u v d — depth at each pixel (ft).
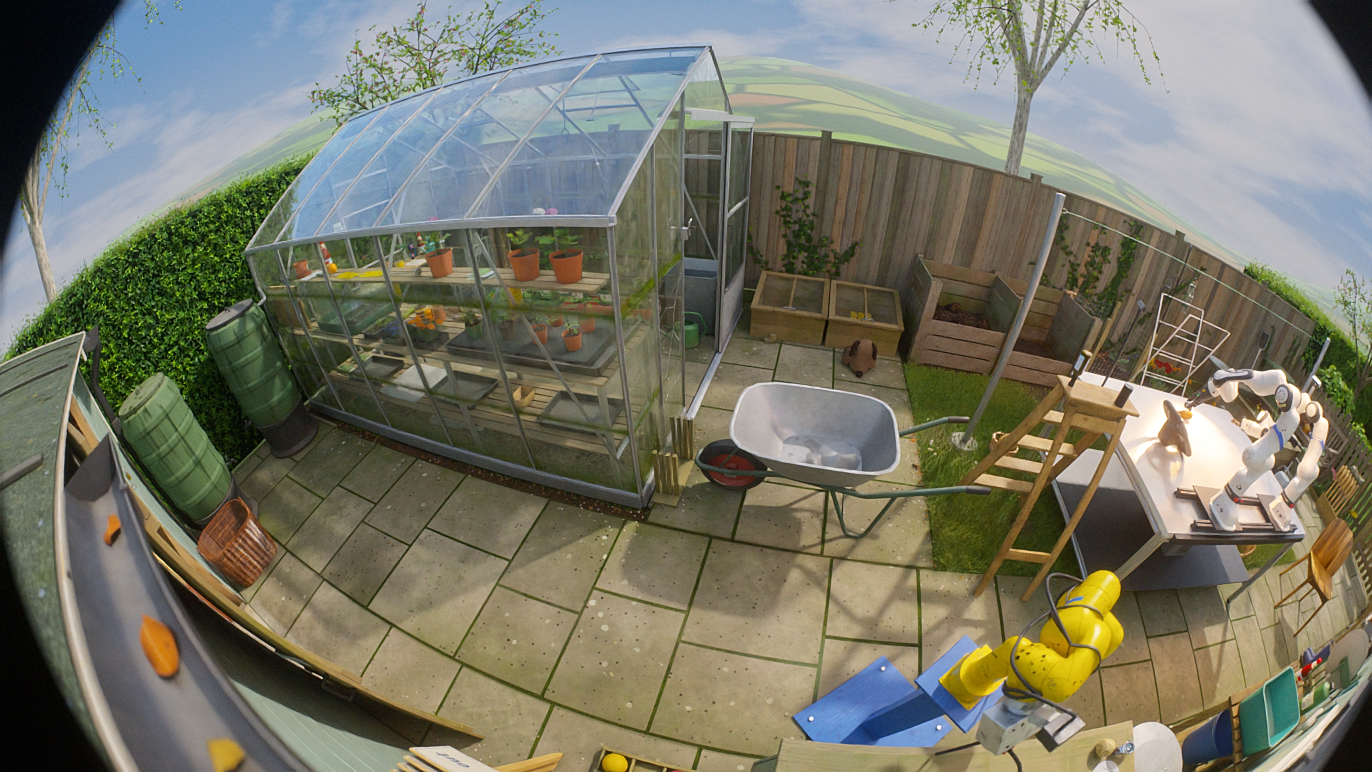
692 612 5.779
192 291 5.068
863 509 7.411
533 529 6.828
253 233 6.471
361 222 9.964
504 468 7.680
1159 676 3.672
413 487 7.312
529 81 6.316
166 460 3.556
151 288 3.817
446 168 12.864
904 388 10.574
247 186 5.731
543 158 11.813
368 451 7.987
